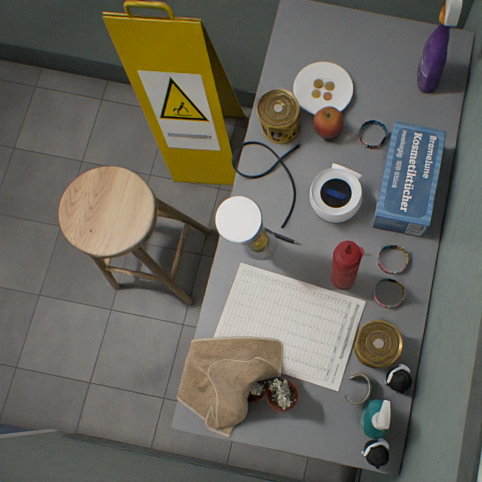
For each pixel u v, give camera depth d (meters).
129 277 1.671
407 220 0.880
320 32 1.020
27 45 1.694
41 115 1.773
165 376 1.613
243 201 0.733
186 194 1.727
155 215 1.250
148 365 1.619
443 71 1.008
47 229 1.697
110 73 1.751
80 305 1.651
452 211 0.885
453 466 0.566
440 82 1.003
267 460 1.570
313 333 0.903
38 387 1.601
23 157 1.743
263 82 0.998
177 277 1.673
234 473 1.465
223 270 0.926
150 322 1.644
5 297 1.653
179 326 1.643
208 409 0.871
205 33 1.207
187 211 1.716
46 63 1.772
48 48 1.687
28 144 1.753
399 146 0.906
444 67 1.010
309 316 0.909
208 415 0.868
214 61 1.352
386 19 1.028
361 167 0.968
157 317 1.648
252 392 0.792
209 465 1.482
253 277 0.921
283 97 0.922
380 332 0.845
